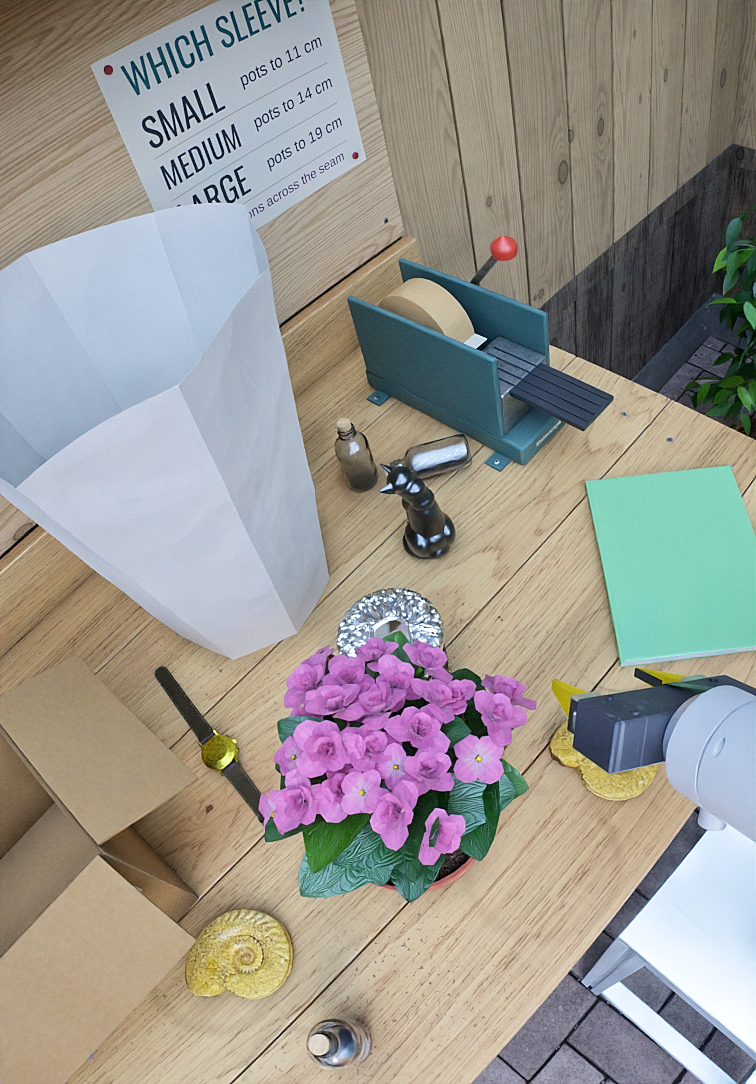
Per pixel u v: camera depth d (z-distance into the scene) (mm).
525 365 840
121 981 488
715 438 846
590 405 786
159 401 456
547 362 853
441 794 479
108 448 472
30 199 640
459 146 1044
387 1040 557
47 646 858
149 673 809
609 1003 1269
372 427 959
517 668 731
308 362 1001
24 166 618
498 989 565
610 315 1662
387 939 607
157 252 671
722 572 733
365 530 865
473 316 888
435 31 889
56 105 608
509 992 562
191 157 738
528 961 574
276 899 643
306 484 689
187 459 511
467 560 815
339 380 1024
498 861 628
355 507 888
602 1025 1245
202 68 688
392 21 835
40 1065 458
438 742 455
